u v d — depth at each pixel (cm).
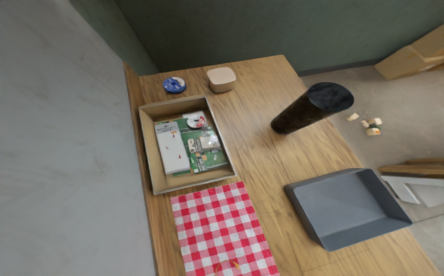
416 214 111.2
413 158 127.6
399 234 35.1
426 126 139.6
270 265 32.5
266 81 52.1
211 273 31.8
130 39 63.7
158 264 26.3
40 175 14.3
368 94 152.9
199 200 37.2
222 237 34.3
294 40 105.3
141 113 37.7
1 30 15.4
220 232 34.7
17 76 15.3
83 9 34.6
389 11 97.7
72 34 26.1
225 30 85.4
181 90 49.4
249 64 55.1
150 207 30.2
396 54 146.5
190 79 52.0
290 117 33.7
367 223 35.2
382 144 132.2
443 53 130.1
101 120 25.7
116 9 59.1
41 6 21.5
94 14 39.2
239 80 52.1
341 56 139.1
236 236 34.4
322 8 84.9
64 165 16.8
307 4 80.5
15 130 13.6
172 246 33.5
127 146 30.8
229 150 42.4
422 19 112.4
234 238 34.3
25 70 16.3
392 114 144.1
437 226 108.4
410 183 105.6
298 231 35.1
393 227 31.8
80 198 17.3
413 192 104.9
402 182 108.1
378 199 36.8
